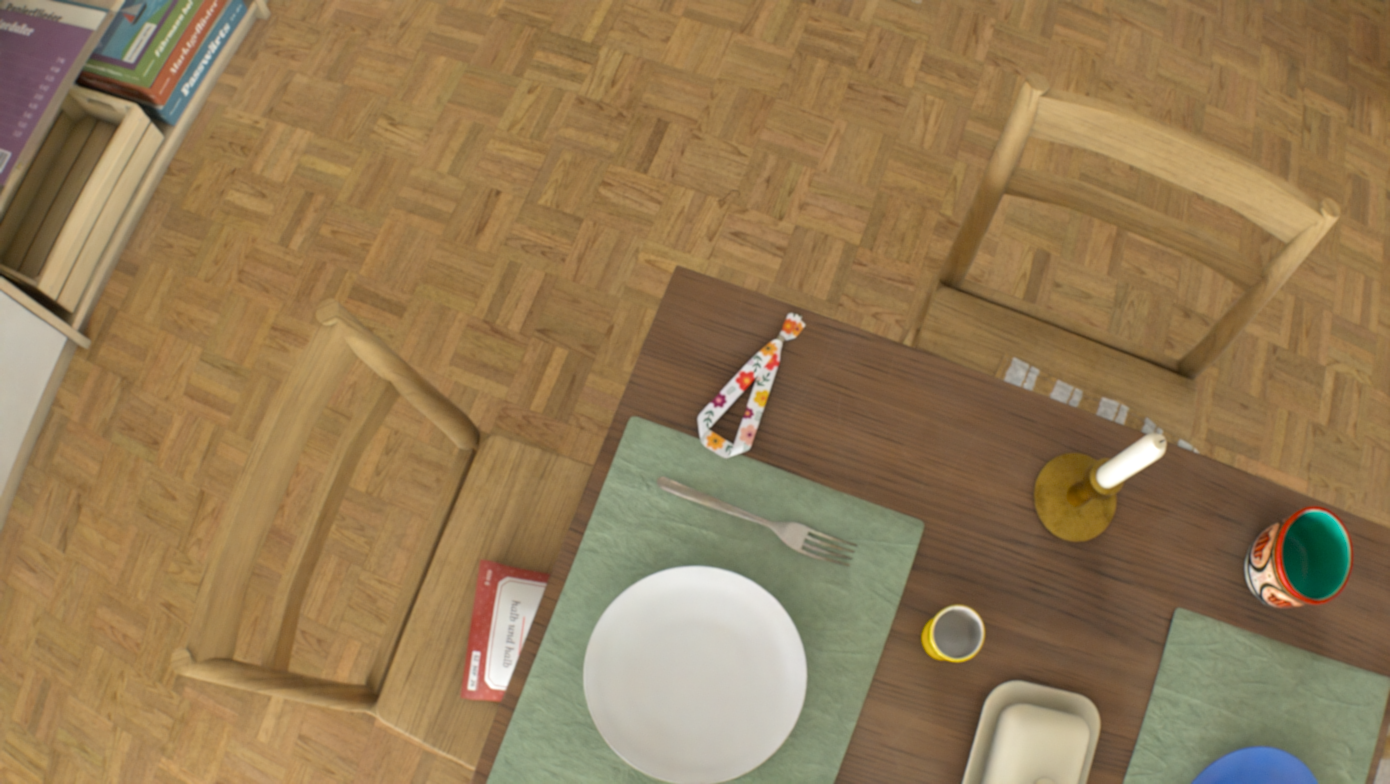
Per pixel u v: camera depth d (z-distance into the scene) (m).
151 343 1.844
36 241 1.820
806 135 1.962
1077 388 1.334
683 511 0.993
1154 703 0.933
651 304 1.861
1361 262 1.894
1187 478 1.002
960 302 1.369
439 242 1.899
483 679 1.199
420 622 1.246
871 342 1.045
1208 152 1.020
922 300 1.863
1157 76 2.016
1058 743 0.869
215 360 1.833
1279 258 1.092
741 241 1.896
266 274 1.883
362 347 1.018
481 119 1.976
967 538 0.987
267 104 1.998
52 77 1.494
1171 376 1.338
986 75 2.007
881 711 0.939
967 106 1.984
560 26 2.041
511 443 1.314
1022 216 1.914
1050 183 1.164
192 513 1.746
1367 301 1.868
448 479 1.320
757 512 0.993
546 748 0.926
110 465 1.771
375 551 1.730
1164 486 1.000
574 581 0.973
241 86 2.014
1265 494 0.996
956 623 0.931
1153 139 1.043
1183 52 2.037
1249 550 0.959
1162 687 0.937
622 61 2.013
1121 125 1.046
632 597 0.952
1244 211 1.079
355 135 1.971
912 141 1.959
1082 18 2.056
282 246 1.900
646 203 1.919
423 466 1.775
